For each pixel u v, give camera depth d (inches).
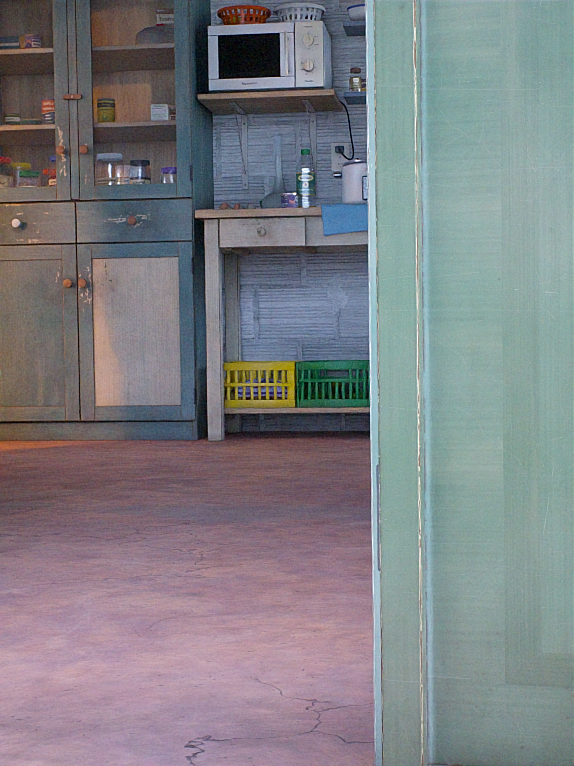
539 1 42.32
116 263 202.02
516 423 43.24
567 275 42.48
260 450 183.76
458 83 43.32
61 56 201.40
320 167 215.14
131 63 211.88
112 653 68.56
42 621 76.45
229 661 66.50
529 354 42.95
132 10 217.44
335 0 213.87
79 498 132.94
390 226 43.24
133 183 201.41
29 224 203.15
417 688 43.70
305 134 215.21
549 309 42.66
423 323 43.93
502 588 43.69
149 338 201.89
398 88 42.99
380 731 47.22
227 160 216.93
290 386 200.82
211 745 53.08
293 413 217.38
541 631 43.17
